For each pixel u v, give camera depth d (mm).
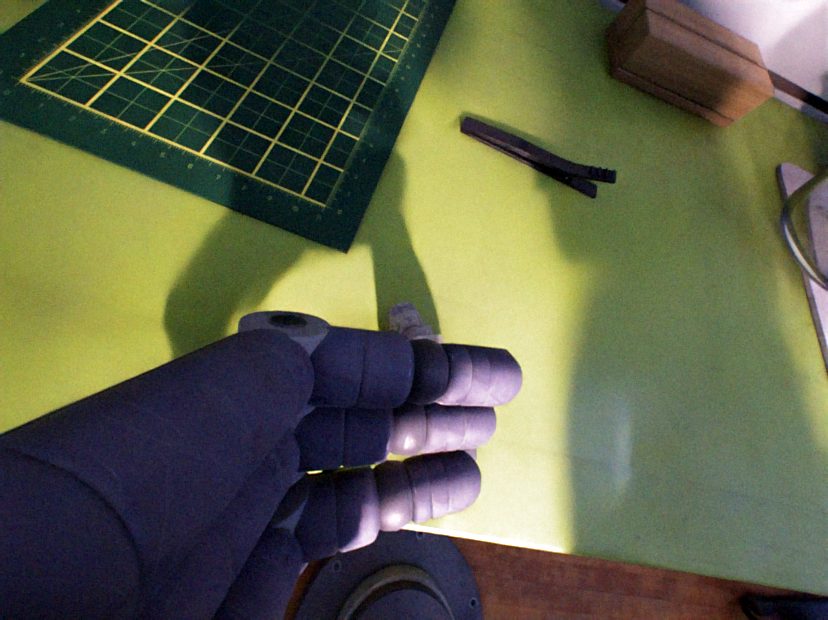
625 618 998
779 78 343
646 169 240
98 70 142
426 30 215
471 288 164
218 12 171
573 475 147
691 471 166
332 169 160
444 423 72
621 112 254
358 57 189
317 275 143
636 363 179
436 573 853
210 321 125
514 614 916
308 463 63
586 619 966
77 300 115
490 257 173
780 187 286
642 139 251
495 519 132
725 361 199
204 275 130
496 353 69
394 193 169
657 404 174
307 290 140
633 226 215
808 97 354
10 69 132
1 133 126
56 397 106
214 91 155
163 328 120
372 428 66
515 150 197
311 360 53
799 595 1198
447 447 74
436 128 192
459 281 163
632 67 257
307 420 63
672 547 150
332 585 784
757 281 234
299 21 185
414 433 70
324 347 54
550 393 157
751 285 231
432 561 859
